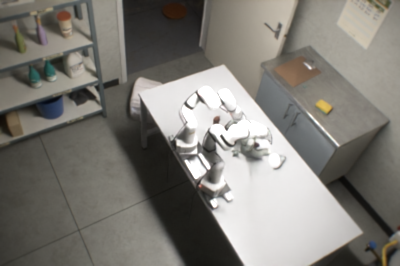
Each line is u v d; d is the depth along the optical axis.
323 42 3.155
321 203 2.580
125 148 3.575
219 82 3.185
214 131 2.215
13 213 3.104
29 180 3.293
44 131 3.480
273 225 2.454
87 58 3.506
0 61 2.838
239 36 3.703
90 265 2.910
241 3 3.486
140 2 4.947
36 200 3.188
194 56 4.417
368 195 3.318
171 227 3.148
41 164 3.397
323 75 3.078
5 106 3.095
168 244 3.060
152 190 3.336
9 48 2.928
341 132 2.734
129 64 4.248
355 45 2.887
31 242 2.976
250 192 2.584
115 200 3.250
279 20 3.145
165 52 4.416
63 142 3.556
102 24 3.415
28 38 3.013
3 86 3.219
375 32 2.693
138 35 4.554
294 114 3.023
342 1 2.851
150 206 3.244
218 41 4.057
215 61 4.264
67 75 3.358
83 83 3.317
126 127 3.722
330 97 2.936
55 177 3.331
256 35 3.474
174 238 3.094
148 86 3.766
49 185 3.281
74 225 3.087
